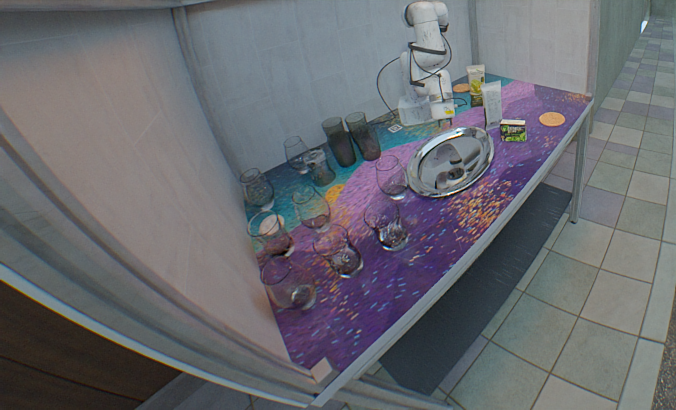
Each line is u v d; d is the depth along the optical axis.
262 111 0.532
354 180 0.595
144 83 0.143
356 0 0.819
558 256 1.160
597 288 0.954
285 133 0.601
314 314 0.226
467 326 0.628
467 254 0.443
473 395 0.459
